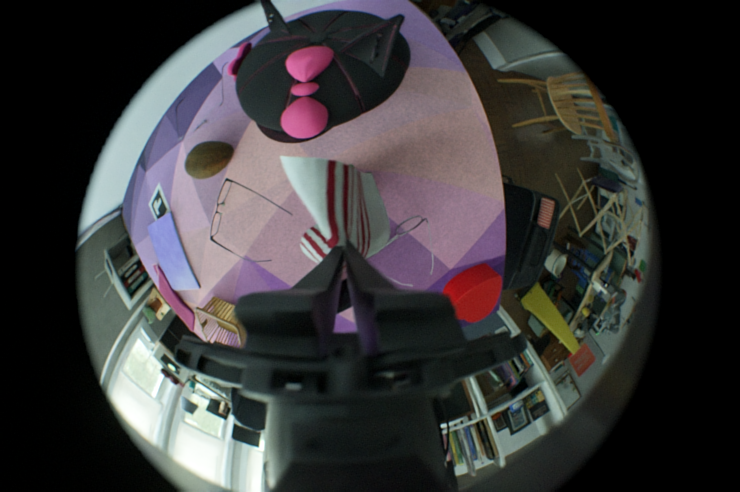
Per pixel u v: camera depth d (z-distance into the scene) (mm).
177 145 161
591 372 1131
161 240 257
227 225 288
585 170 797
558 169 884
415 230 333
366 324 73
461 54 452
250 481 795
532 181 988
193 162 152
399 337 51
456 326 54
